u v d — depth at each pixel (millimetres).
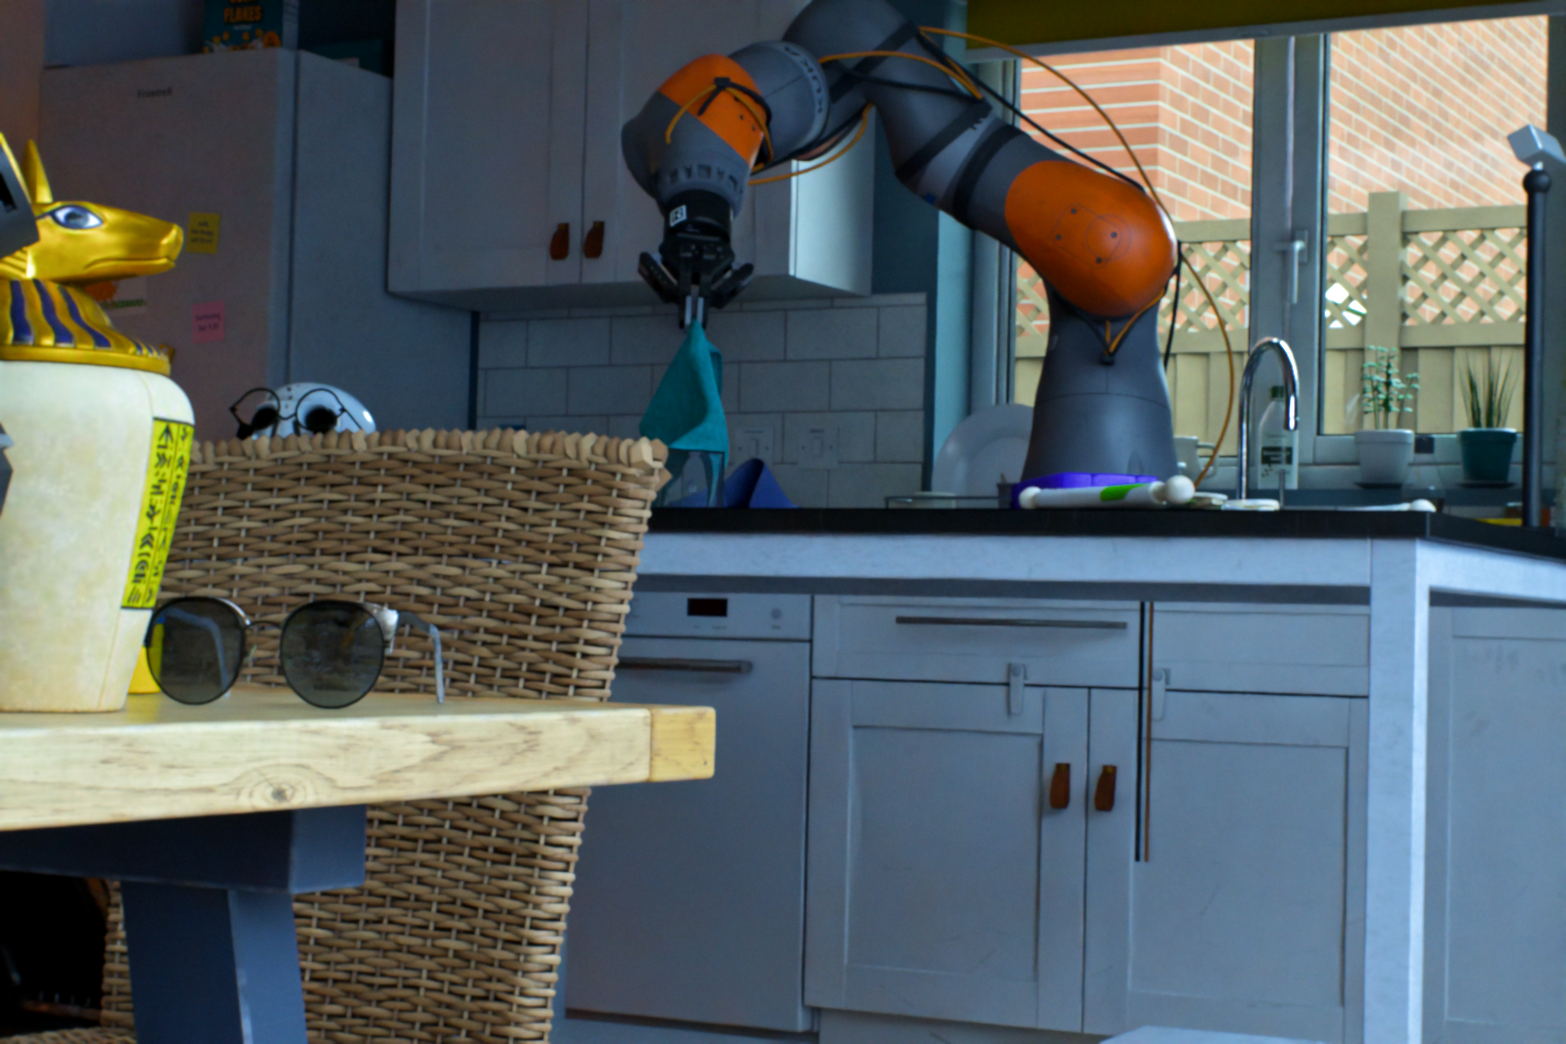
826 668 4567
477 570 2060
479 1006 1958
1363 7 4844
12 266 1226
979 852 4430
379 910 2024
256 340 5082
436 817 2019
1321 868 4161
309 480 2158
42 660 1207
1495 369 4770
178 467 1246
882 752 4520
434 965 1989
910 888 4485
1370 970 2062
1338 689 4152
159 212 5207
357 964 2024
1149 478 2735
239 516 2219
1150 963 4283
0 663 1204
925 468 5159
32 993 4537
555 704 1522
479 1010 1960
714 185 2980
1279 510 2101
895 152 3384
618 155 5125
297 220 5135
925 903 4471
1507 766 4035
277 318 5083
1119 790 4311
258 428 2847
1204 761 4256
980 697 4432
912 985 4466
